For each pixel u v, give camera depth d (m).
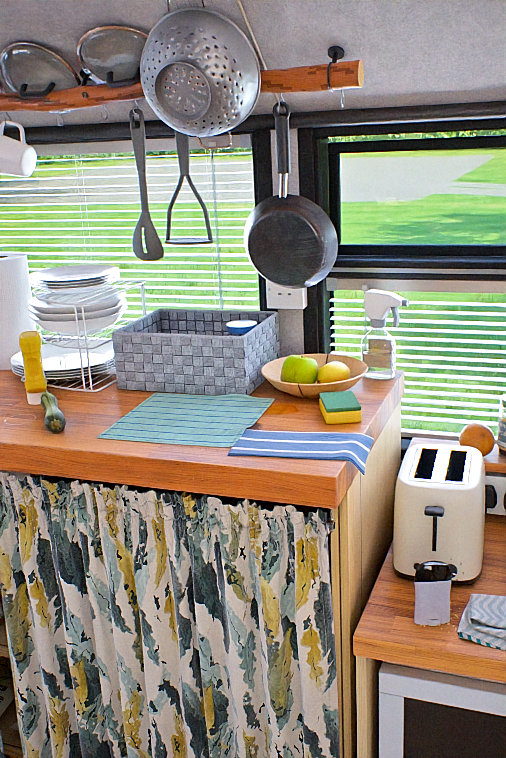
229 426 1.507
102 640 1.562
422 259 1.735
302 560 1.337
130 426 1.533
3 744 1.857
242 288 1.910
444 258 1.734
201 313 1.892
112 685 1.599
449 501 1.441
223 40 1.417
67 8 1.553
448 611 1.376
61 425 1.510
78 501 1.467
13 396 1.752
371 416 1.526
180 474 1.373
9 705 1.991
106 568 1.499
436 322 1.765
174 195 1.682
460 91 1.566
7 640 1.789
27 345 1.636
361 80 1.494
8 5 1.575
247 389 1.663
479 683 1.385
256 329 1.692
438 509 1.428
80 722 1.629
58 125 1.912
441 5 1.384
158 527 1.431
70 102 1.689
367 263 1.762
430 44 1.470
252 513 1.356
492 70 1.500
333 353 1.869
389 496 1.756
